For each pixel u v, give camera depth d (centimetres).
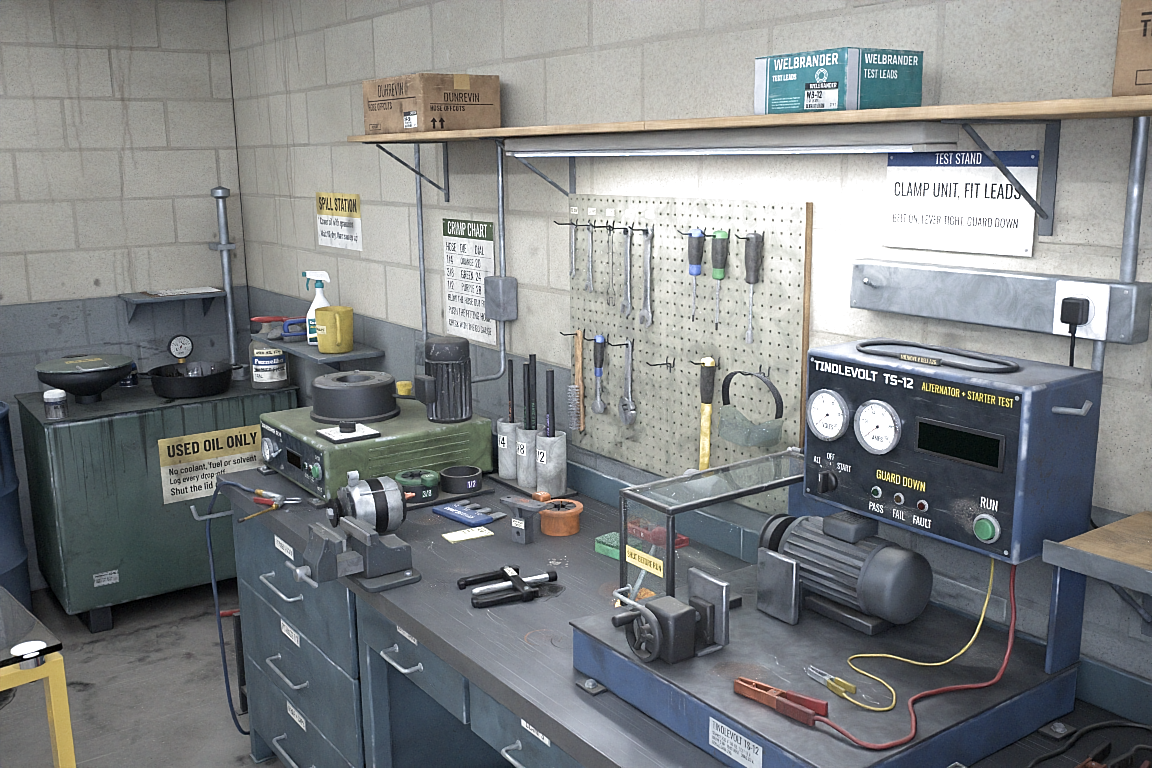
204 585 471.1
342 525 237.6
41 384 457.1
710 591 180.6
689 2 238.1
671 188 250.9
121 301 469.9
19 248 444.0
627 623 171.8
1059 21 170.7
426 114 285.5
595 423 283.8
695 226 242.3
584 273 279.0
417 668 221.4
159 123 467.0
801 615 192.2
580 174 279.1
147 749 340.9
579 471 292.8
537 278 301.9
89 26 445.5
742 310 233.6
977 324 184.3
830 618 191.8
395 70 353.9
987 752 163.1
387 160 367.2
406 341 373.5
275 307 473.9
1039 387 155.6
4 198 438.0
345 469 284.2
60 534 409.2
